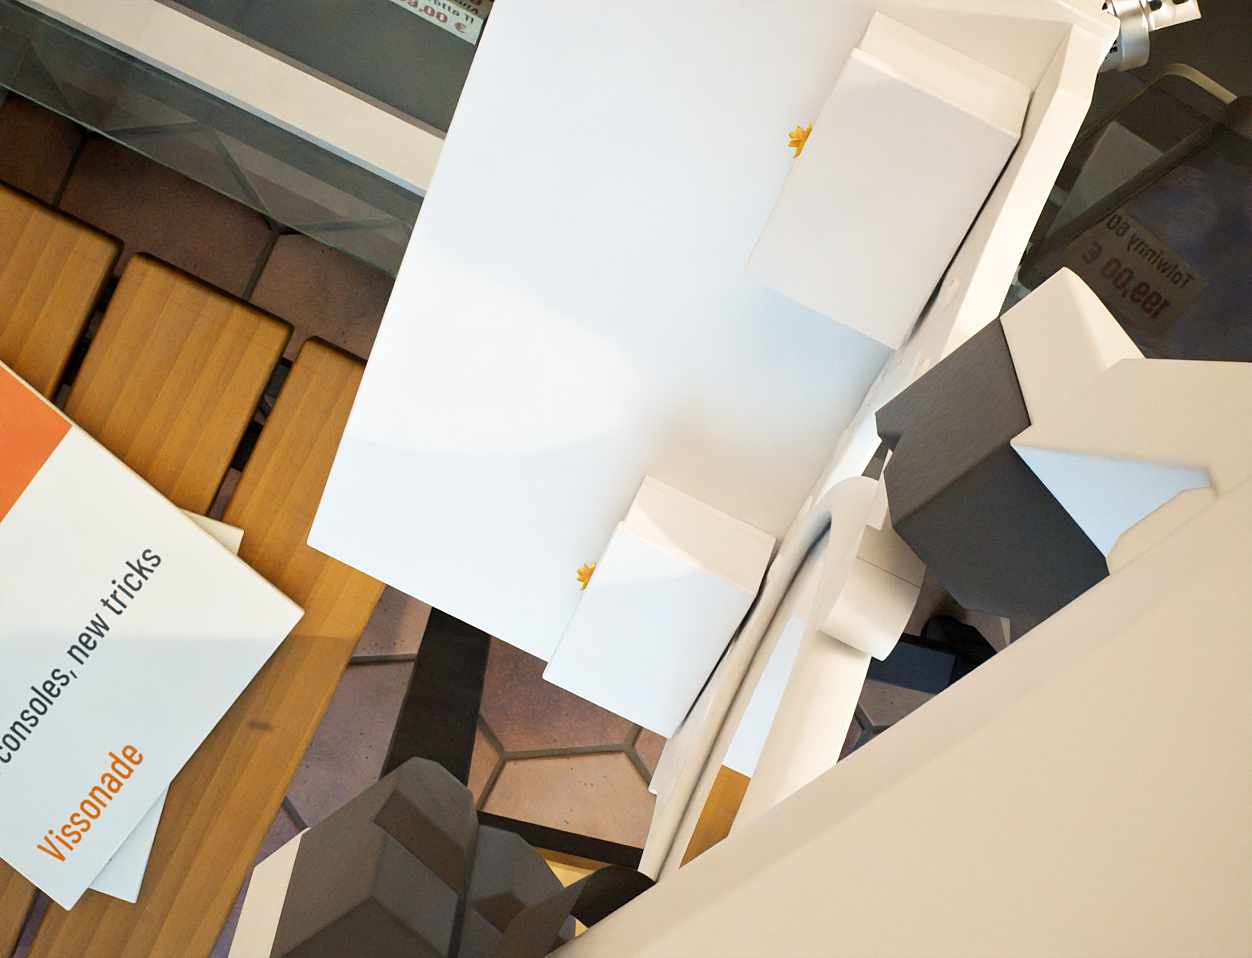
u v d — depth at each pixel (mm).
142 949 1088
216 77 554
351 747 1546
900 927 69
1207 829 61
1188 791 63
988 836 69
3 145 1481
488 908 137
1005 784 70
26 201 1033
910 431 119
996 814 69
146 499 1044
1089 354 109
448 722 920
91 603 1051
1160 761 65
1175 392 98
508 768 1550
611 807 1555
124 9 551
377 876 127
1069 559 112
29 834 1068
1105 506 105
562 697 1543
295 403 1048
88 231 1036
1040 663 75
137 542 1047
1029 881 65
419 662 1013
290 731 1072
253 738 1072
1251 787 61
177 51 553
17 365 1043
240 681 1057
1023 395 112
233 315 1041
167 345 1043
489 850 142
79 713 1059
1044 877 65
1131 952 59
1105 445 100
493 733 1547
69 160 1484
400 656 1540
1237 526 71
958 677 1387
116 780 1064
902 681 1404
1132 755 66
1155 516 90
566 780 1551
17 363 1043
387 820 134
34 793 1065
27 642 1053
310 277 1498
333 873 132
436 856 136
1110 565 90
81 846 1069
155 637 1054
